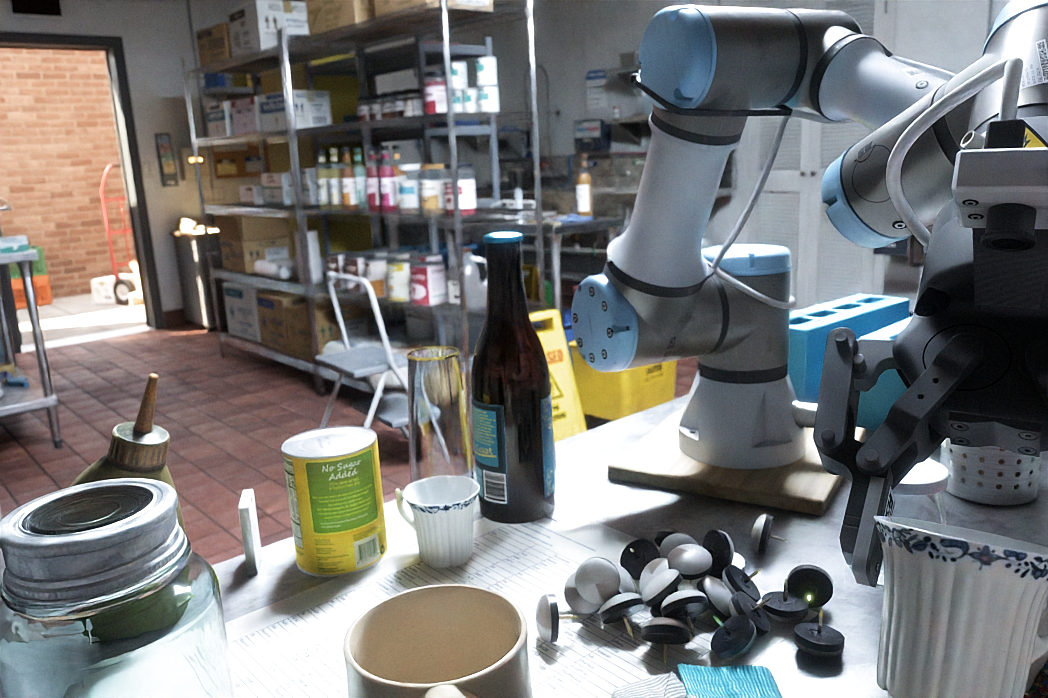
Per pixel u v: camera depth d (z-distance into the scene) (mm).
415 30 3751
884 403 917
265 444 3708
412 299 3677
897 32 4676
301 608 618
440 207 3454
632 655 542
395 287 3762
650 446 874
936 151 426
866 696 492
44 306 7840
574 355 3592
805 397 991
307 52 4105
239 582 662
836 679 509
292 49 4205
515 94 7129
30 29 5642
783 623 569
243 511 658
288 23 4343
